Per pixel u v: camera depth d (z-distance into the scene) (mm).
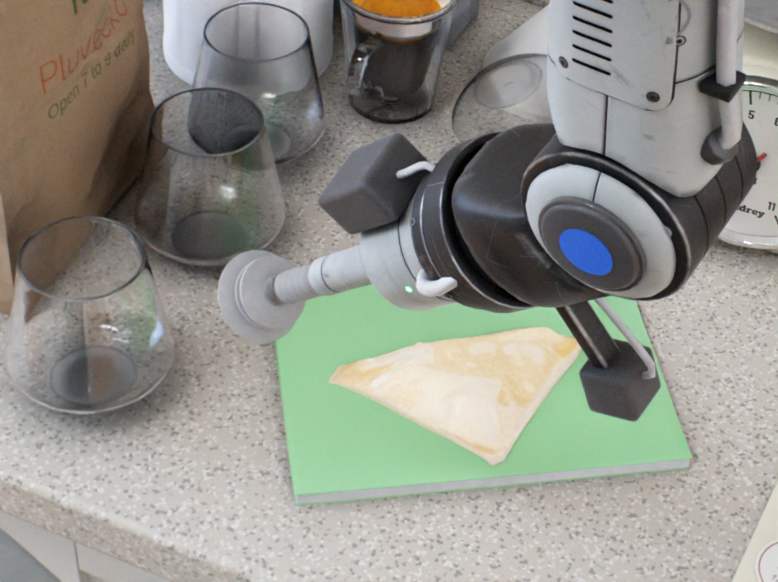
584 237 545
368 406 943
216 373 961
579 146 535
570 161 542
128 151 1057
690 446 961
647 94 502
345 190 639
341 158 1131
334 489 892
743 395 999
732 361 1021
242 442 922
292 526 881
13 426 909
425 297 651
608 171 535
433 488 910
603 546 896
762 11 1003
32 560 374
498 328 1006
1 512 968
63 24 909
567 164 541
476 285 609
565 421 952
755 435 974
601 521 909
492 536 892
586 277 561
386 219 638
